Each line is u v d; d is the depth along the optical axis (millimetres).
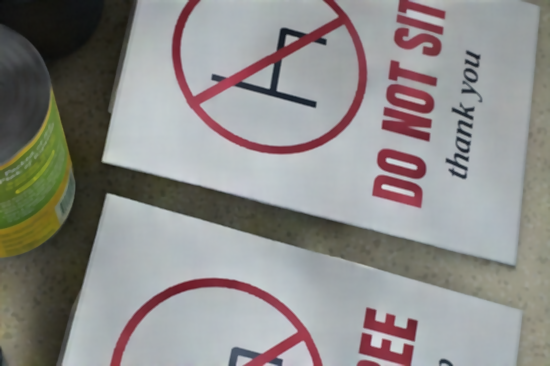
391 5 683
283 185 634
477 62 685
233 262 614
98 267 597
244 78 648
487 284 651
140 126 626
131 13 674
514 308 643
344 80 662
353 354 614
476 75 682
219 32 653
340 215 637
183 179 623
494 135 673
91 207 664
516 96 684
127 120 625
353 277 626
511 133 676
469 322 634
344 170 645
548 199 668
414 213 647
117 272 598
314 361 608
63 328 640
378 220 641
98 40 699
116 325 590
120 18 704
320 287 621
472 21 692
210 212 663
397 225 643
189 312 601
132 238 605
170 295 601
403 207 647
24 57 581
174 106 634
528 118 682
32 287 648
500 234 655
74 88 688
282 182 635
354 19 675
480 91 680
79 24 654
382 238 659
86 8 644
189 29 649
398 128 660
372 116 659
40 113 570
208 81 642
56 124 594
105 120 682
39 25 632
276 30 661
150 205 613
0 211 601
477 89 680
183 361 593
